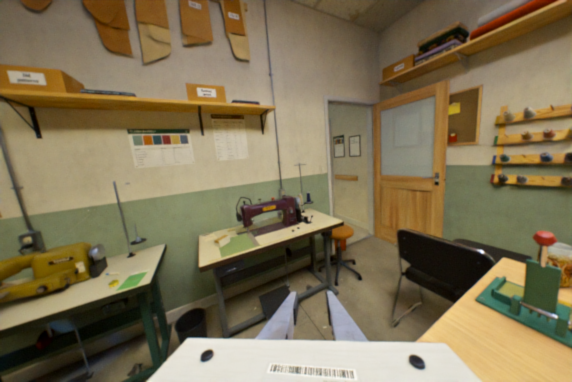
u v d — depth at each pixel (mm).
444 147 1921
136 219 1443
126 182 1393
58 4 1153
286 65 1913
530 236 1580
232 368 81
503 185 1678
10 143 1116
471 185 1877
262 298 1603
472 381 69
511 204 1651
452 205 2045
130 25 1319
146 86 1394
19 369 1224
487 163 1750
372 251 2477
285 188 2047
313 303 1691
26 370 1230
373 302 1646
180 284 1636
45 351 1114
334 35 2162
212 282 1767
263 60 1795
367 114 2731
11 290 871
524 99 1505
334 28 2153
